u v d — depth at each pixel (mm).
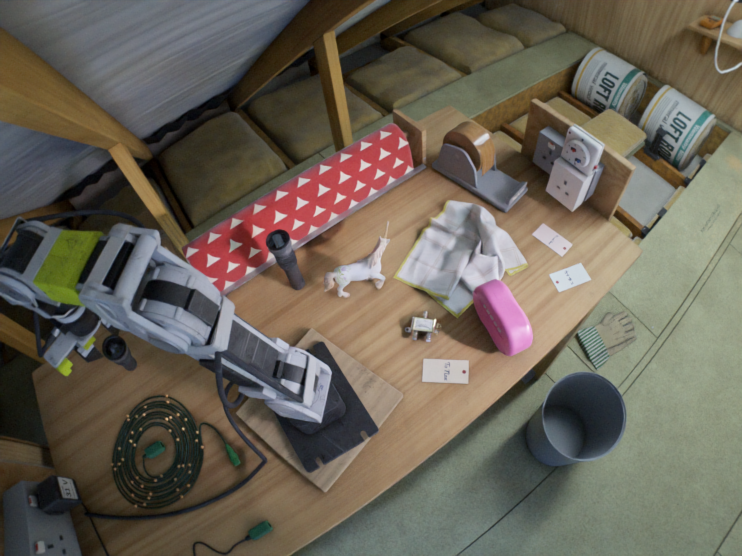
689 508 1068
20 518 475
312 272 812
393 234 843
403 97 2229
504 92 2259
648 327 1443
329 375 605
